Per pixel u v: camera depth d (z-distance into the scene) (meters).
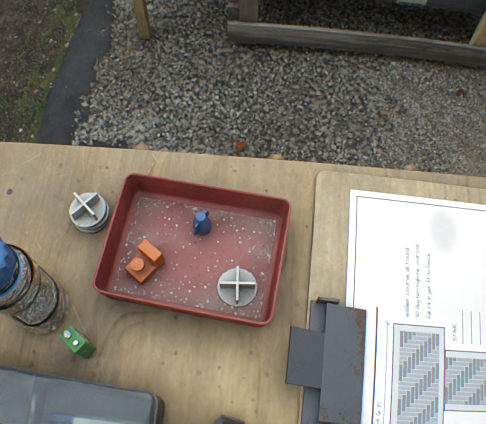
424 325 0.565
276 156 0.748
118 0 1.953
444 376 0.540
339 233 0.614
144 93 1.757
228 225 0.620
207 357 0.558
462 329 0.563
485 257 0.600
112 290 0.584
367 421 0.521
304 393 0.533
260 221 0.622
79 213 0.598
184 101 1.736
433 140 1.682
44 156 0.664
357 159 1.651
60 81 1.771
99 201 0.613
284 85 1.774
